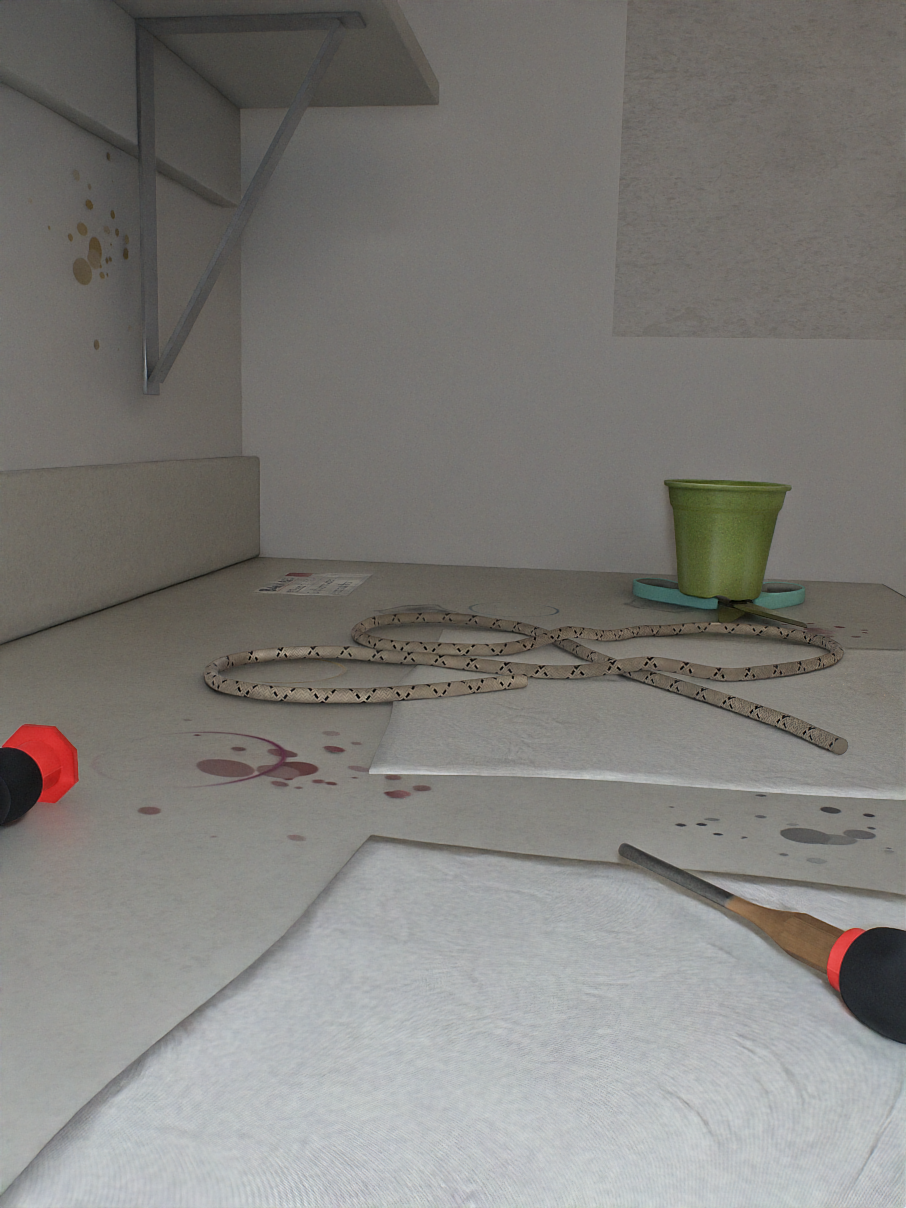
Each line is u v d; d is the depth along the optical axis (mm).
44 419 710
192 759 430
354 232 1037
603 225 1002
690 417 1017
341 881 316
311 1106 211
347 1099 214
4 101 648
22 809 349
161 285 879
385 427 1061
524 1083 221
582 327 1019
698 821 375
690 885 295
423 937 282
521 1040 236
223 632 693
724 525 792
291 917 294
